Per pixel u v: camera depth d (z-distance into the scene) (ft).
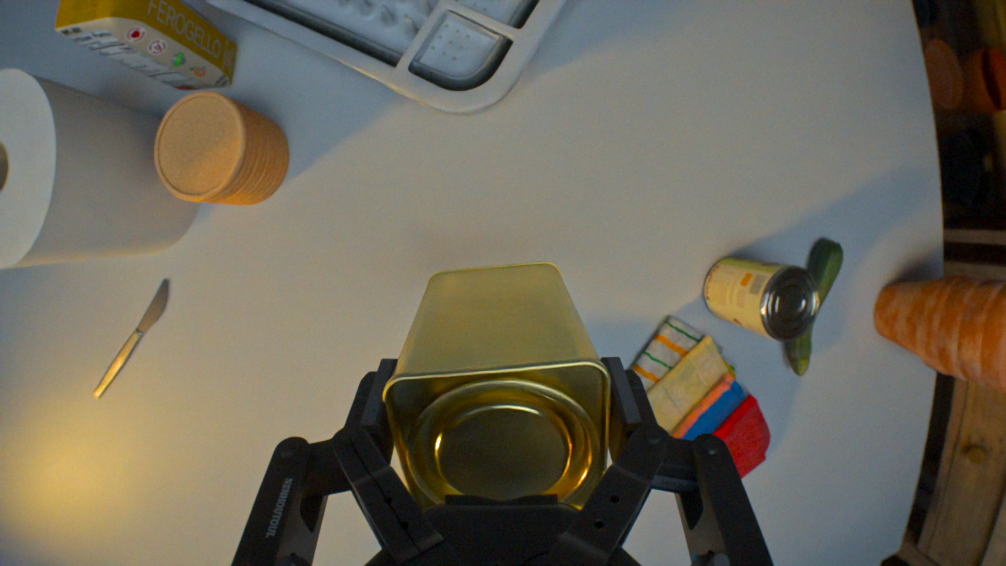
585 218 1.471
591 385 0.472
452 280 0.754
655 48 1.418
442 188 1.427
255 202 1.357
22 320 1.343
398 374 0.460
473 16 1.142
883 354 1.647
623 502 0.328
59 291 1.348
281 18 1.105
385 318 1.462
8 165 0.686
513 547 0.314
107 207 0.910
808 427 1.651
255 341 1.438
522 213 1.454
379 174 1.406
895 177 1.550
